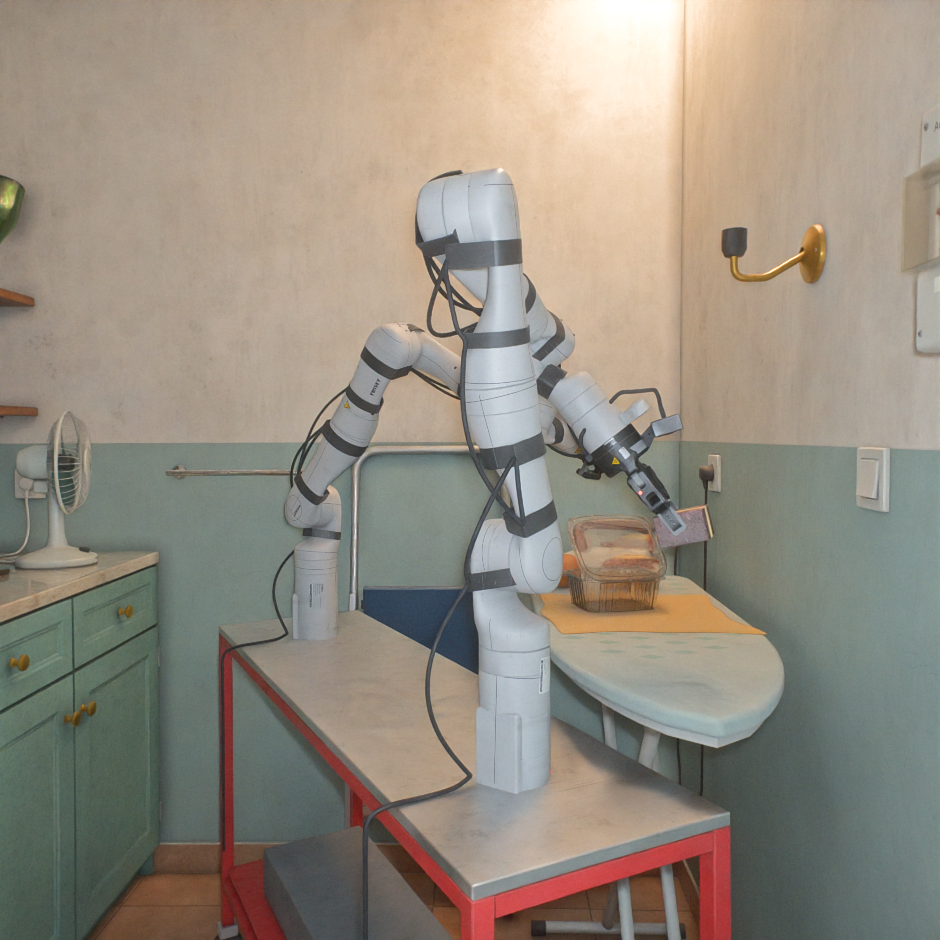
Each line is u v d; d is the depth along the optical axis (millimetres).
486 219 913
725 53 1833
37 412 2321
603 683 1152
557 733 1229
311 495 1746
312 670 1563
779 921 1505
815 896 1334
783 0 1471
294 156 2278
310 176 2279
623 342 2271
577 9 2241
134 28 2278
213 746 2346
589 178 2257
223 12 2269
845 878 1219
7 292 2187
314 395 2302
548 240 2267
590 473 1730
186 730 2347
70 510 2108
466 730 1243
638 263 2262
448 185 930
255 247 2291
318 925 1550
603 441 1187
